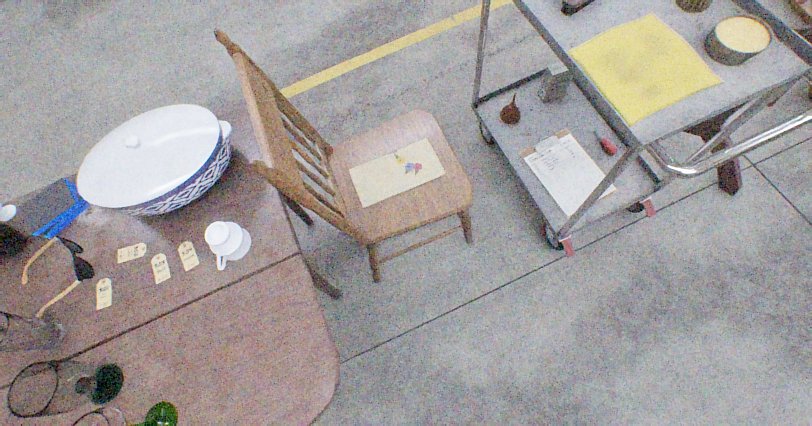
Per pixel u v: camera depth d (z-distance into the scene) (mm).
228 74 2109
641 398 1350
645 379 1370
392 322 1537
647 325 1433
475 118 1839
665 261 1509
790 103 1696
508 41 1987
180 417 789
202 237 933
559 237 1386
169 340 849
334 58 2069
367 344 1516
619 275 1509
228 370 813
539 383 1401
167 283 899
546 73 1516
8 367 866
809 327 1376
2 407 835
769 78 855
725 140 1442
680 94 863
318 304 847
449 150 1293
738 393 1326
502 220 1642
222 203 962
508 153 1562
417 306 1549
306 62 2080
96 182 846
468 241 1595
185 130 866
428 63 1989
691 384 1350
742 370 1349
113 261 935
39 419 817
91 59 2268
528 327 1476
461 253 1609
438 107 1884
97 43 2313
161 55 2219
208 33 2243
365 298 1583
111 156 851
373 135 1346
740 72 868
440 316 1529
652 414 1329
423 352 1483
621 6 973
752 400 1315
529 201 1660
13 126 2138
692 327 1415
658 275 1493
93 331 875
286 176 766
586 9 981
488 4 1175
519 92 1662
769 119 1679
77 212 987
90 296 908
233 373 810
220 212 953
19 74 2284
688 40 914
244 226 932
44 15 2457
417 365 1468
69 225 986
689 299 1450
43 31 2402
